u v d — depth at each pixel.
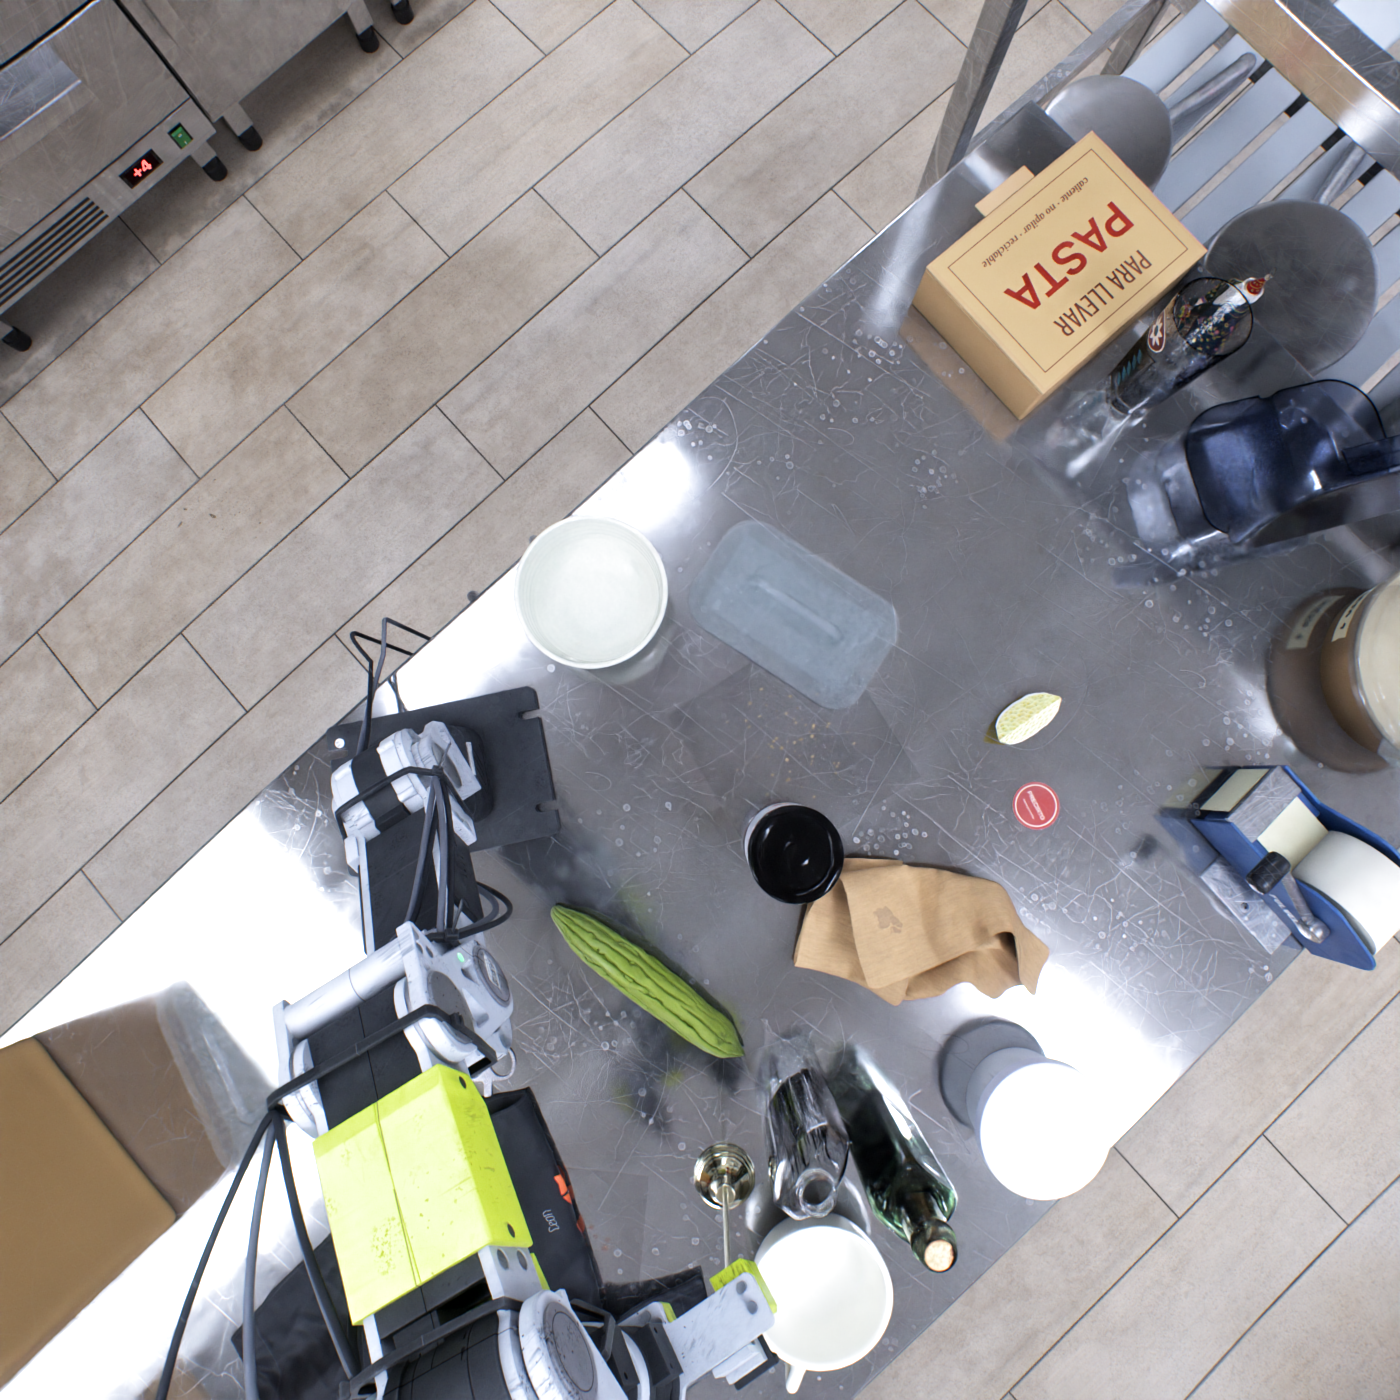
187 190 1.779
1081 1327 1.566
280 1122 0.400
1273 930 0.766
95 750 1.678
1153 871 0.775
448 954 0.463
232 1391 0.744
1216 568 0.798
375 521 1.711
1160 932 0.770
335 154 1.782
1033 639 0.794
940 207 0.831
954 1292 0.745
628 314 1.743
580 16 1.804
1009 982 0.762
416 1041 0.405
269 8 1.521
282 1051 0.419
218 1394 0.744
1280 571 0.797
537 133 1.780
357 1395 0.341
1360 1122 1.592
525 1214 0.749
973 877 0.735
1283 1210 1.580
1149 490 0.805
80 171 1.502
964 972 0.732
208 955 0.776
